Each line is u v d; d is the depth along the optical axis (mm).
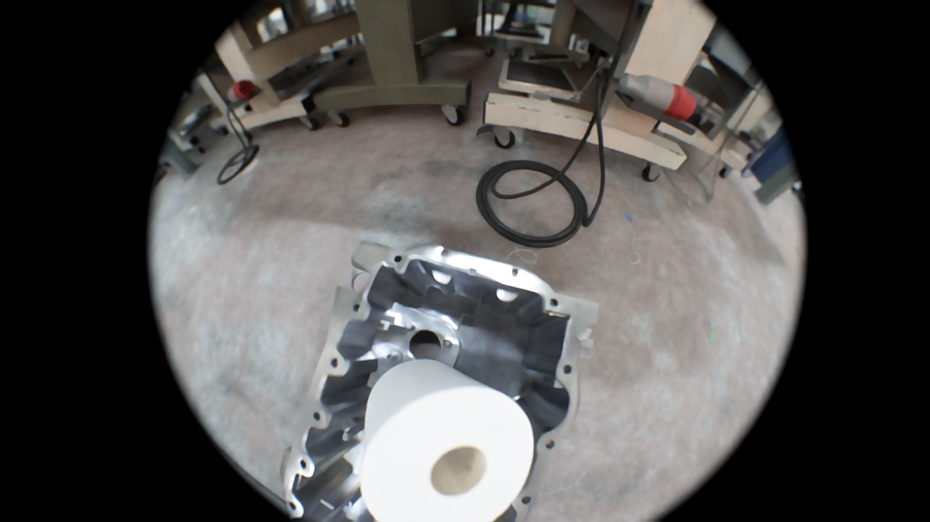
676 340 252
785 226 446
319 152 464
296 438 104
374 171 417
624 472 159
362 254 198
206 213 362
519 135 495
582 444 189
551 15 2346
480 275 194
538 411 169
